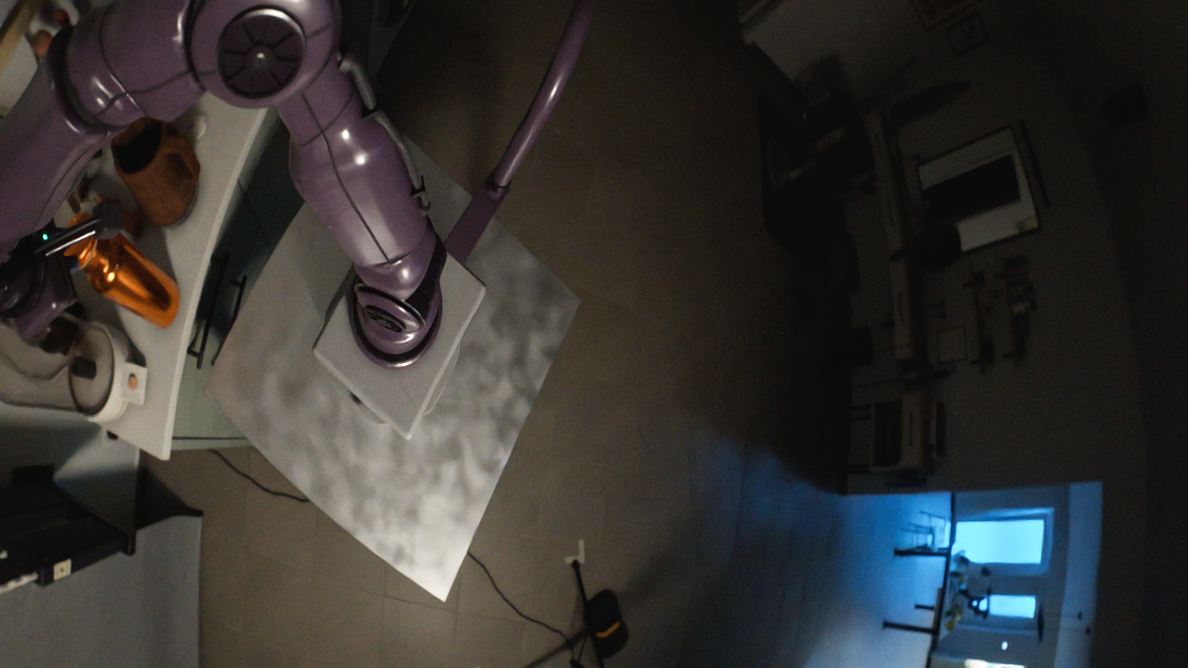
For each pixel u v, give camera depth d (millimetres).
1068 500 3061
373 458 634
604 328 1930
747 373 2377
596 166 2010
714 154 2475
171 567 798
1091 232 1114
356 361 486
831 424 2837
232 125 512
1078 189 1186
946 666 4119
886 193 2514
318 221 615
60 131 52
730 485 2223
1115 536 798
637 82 2230
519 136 476
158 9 61
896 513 3541
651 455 1983
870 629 3139
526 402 781
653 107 2263
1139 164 507
